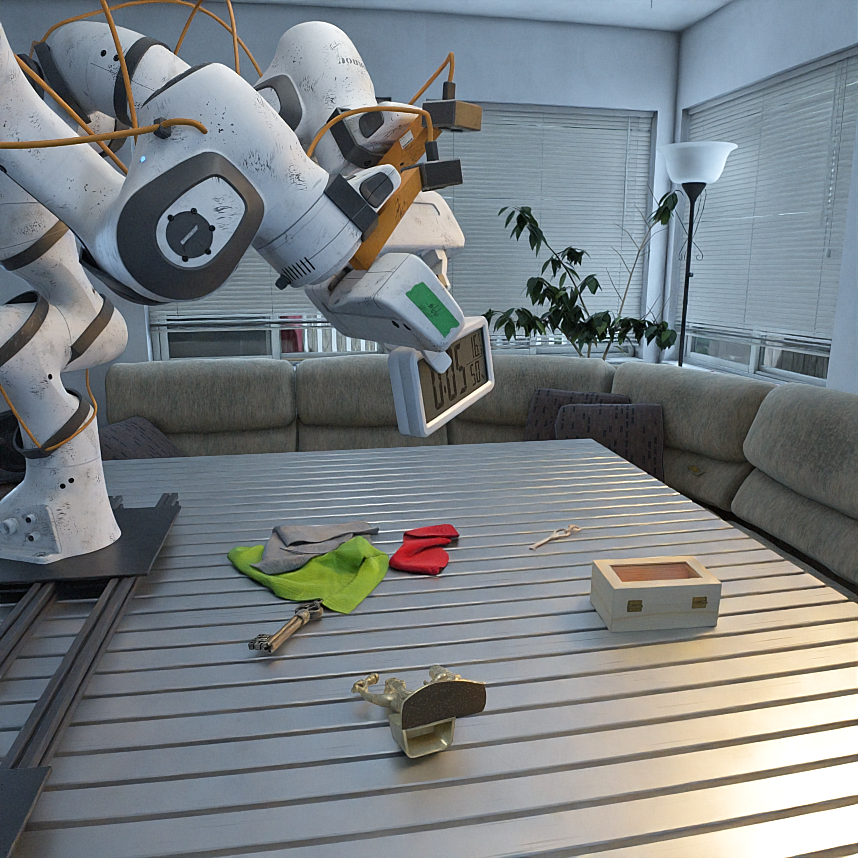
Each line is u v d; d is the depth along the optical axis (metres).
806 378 2.717
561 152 3.313
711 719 0.723
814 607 0.959
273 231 0.535
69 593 1.005
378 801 0.615
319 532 1.200
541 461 1.694
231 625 0.920
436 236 0.747
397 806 0.609
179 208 0.471
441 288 0.546
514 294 3.438
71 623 0.920
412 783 0.637
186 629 0.909
